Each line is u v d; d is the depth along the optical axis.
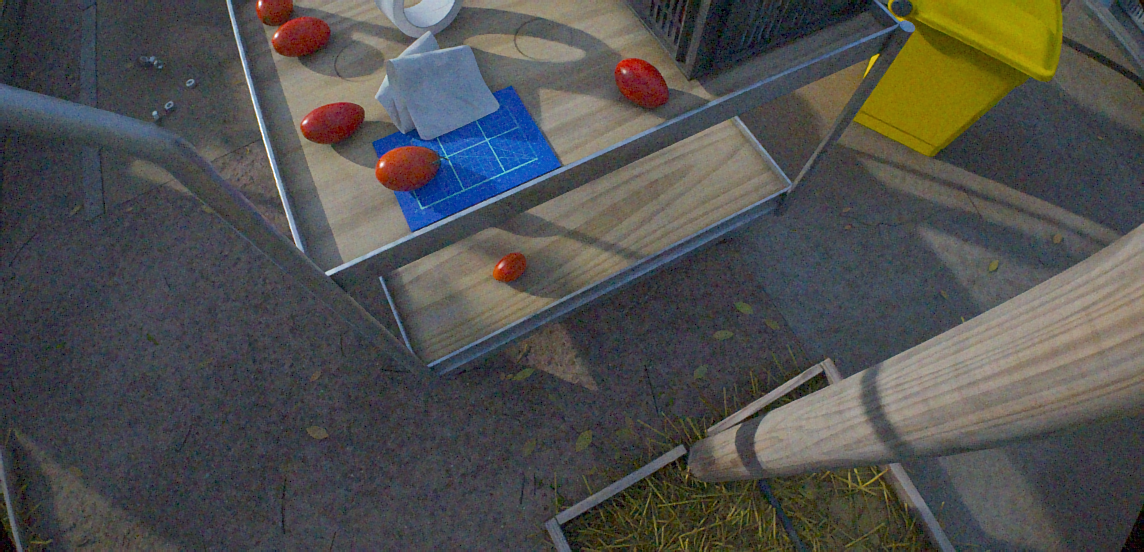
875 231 1.260
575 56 0.670
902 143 1.365
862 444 0.406
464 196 0.583
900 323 1.165
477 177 0.593
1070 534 0.959
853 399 0.410
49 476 1.014
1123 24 1.304
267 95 0.650
